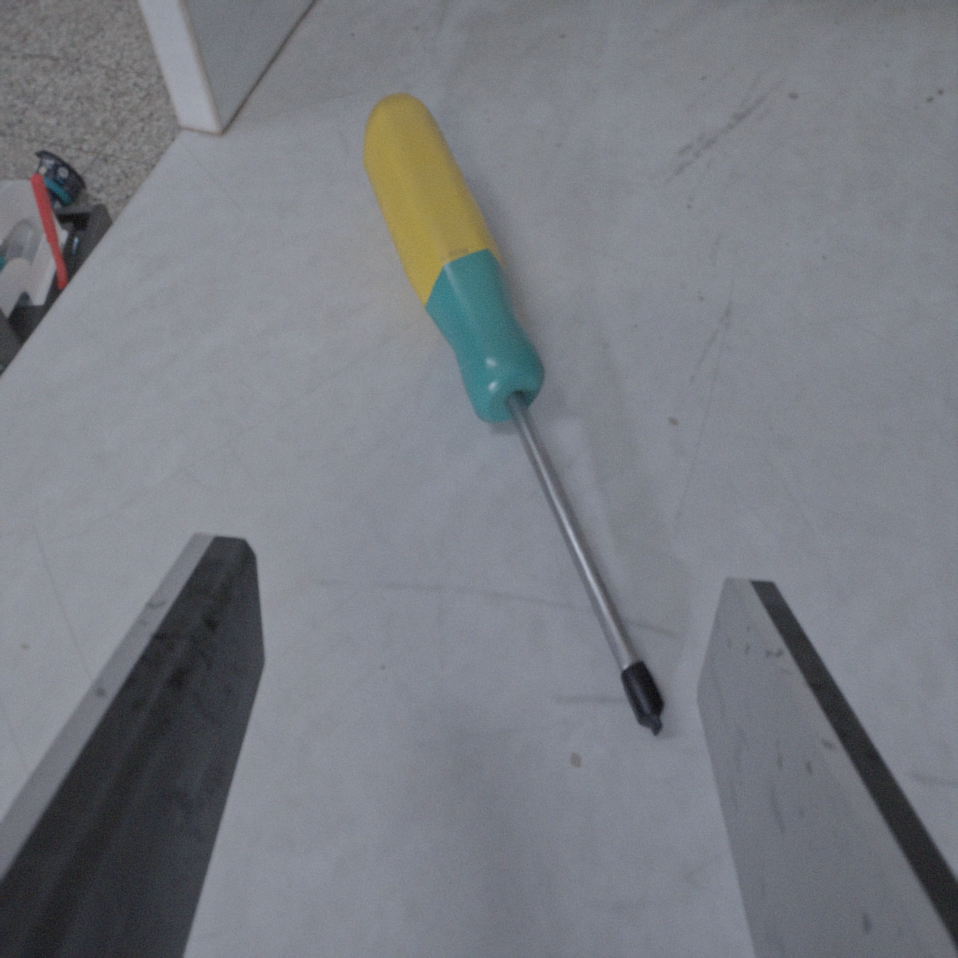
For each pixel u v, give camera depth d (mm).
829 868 73
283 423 192
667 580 167
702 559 169
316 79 273
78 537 176
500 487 180
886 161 242
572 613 163
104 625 164
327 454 186
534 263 220
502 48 281
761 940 87
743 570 167
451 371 199
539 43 283
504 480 181
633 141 250
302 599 166
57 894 56
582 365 200
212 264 223
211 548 97
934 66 269
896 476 179
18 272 1336
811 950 75
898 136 248
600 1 298
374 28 291
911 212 229
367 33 289
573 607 164
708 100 261
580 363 200
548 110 260
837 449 184
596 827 141
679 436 187
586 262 220
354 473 183
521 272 219
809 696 83
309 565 170
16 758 150
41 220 1332
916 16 287
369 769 147
